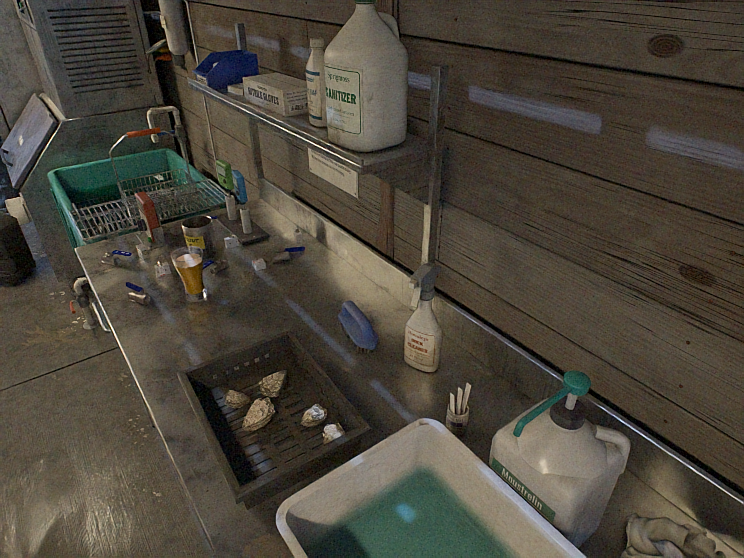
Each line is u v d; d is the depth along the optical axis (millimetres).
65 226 2523
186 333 1301
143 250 1612
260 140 2104
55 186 2313
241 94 1491
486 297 1267
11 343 2606
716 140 741
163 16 2265
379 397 1107
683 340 882
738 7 670
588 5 829
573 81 893
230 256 1636
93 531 1745
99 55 2502
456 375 1163
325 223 1632
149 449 2035
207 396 1107
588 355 1063
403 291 1381
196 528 1751
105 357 2508
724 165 743
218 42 2132
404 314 1363
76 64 2462
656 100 791
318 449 906
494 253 1193
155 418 1061
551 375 1025
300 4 1527
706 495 826
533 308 1148
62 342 2609
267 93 1310
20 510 1813
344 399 1008
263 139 2076
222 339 1279
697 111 749
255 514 876
